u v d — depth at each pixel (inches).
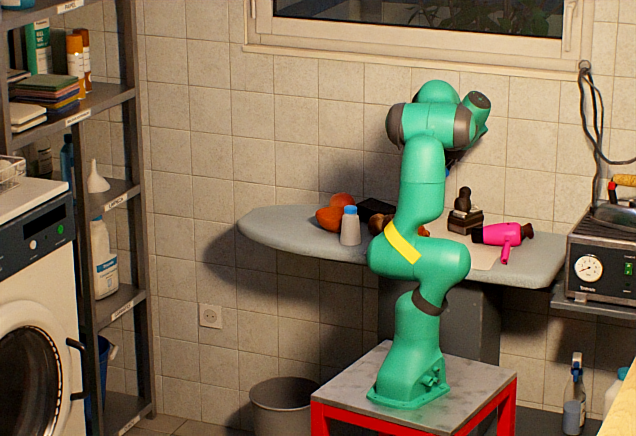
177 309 186.89
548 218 161.93
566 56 155.35
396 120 130.53
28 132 155.88
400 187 129.31
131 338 191.52
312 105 169.12
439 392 132.91
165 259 185.01
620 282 143.83
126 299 182.08
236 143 175.00
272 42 169.35
